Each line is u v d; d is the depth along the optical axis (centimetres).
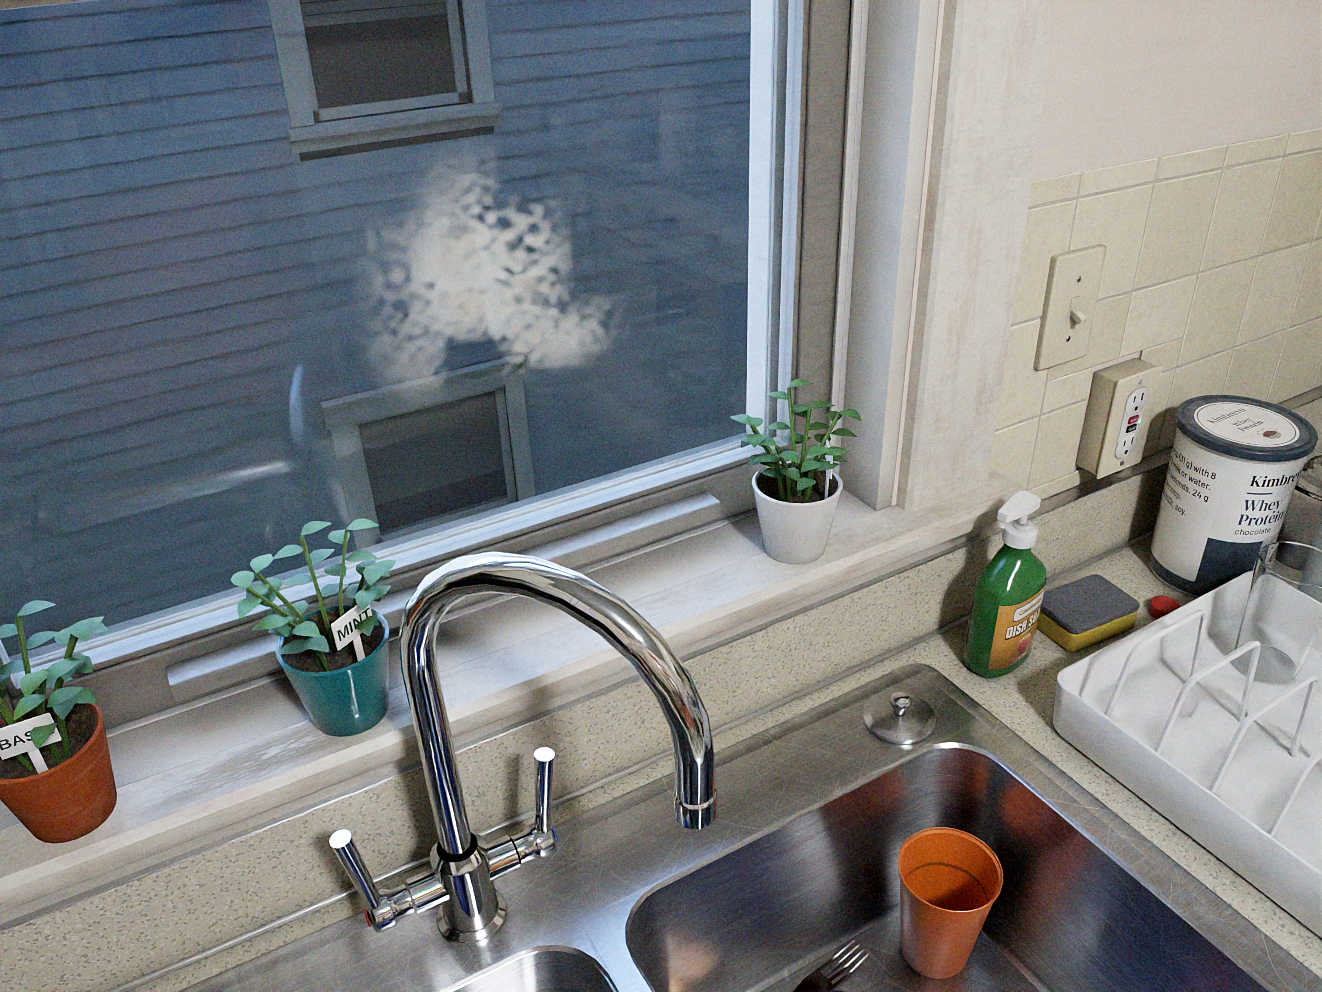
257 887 73.5
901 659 101.0
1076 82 83.3
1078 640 100.1
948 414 90.6
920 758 89.9
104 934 68.3
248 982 71.4
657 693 53.3
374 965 72.5
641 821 83.7
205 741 70.2
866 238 84.6
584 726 83.7
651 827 83.2
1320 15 96.6
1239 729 77.0
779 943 90.0
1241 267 107.8
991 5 72.8
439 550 80.1
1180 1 85.5
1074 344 96.9
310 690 67.1
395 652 78.3
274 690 74.8
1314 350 124.9
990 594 93.4
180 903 70.5
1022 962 91.4
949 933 85.8
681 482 89.3
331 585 71.0
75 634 57.0
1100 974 83.0
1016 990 89.5
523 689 74.9
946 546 99.6
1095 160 88.8
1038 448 102.7
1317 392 128.4
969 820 93.2
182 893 70.2
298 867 74.6
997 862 87.8
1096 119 86.5
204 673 70.5
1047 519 106.1
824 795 85.6
